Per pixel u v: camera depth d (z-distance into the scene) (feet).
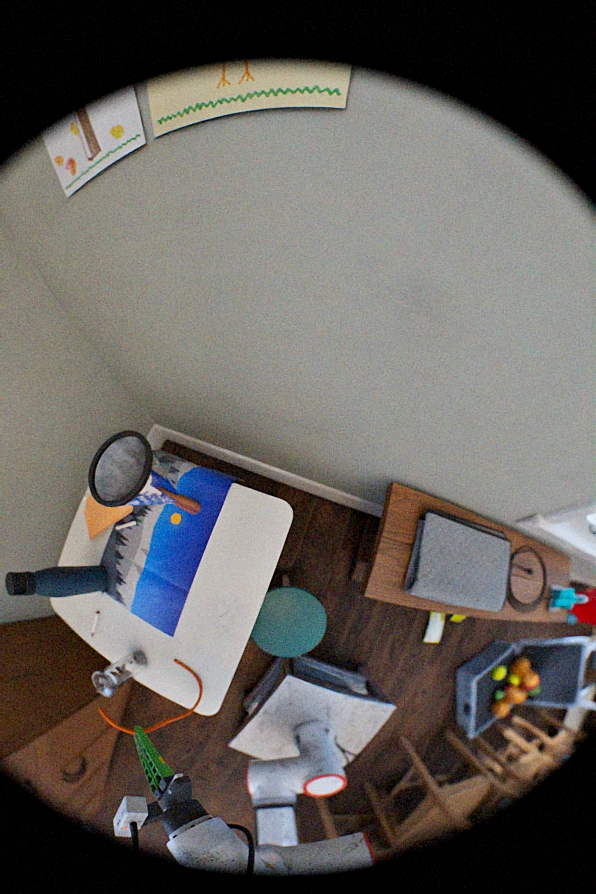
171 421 2.859
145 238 0.562
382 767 1.191
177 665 1.083
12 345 0.791
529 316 0.337
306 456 2.282
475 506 1.698
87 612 1.167
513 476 1.063
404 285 0.541
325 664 1.986
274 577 2.821
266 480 3.381
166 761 1.237
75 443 1.894
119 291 0.903
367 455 1.780
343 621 2.548
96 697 0.978
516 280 0.276
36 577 0.687
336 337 0.903
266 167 0.268
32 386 1.148
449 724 1.430
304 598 1.934
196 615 1.260
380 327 0.757
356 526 3.100
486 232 0.216
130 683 1.636
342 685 1.789
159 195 0.359
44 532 1.622
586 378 0.290
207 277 0.770
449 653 2.140
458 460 1.273
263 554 1.449
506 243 0.202
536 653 1.189
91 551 1.386
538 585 1.264
